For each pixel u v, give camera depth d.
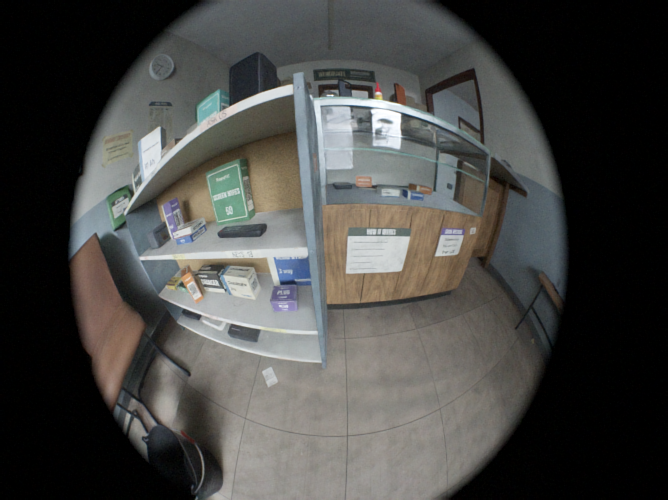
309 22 0.454
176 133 0.634
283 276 0.551
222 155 0.404
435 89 0.963
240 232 0.327
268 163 0.428
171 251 0.336
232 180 0.384
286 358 0.540
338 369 0.568
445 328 0.594
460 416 0.179
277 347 0.580
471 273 0.878
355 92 2.503
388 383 0.468
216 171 0.365
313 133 0.259
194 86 0.558
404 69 1.122
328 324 0.781
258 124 0.246
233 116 0.163
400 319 0.734
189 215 0.526
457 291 0.777
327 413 0.405
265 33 0.515
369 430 0.316
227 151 0.399
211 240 0.353
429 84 1.005
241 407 0.393
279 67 1.363
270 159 0.421
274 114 0.213
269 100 0.151
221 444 0.210
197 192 0.472
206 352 0.589
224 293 0.546
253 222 0.426
